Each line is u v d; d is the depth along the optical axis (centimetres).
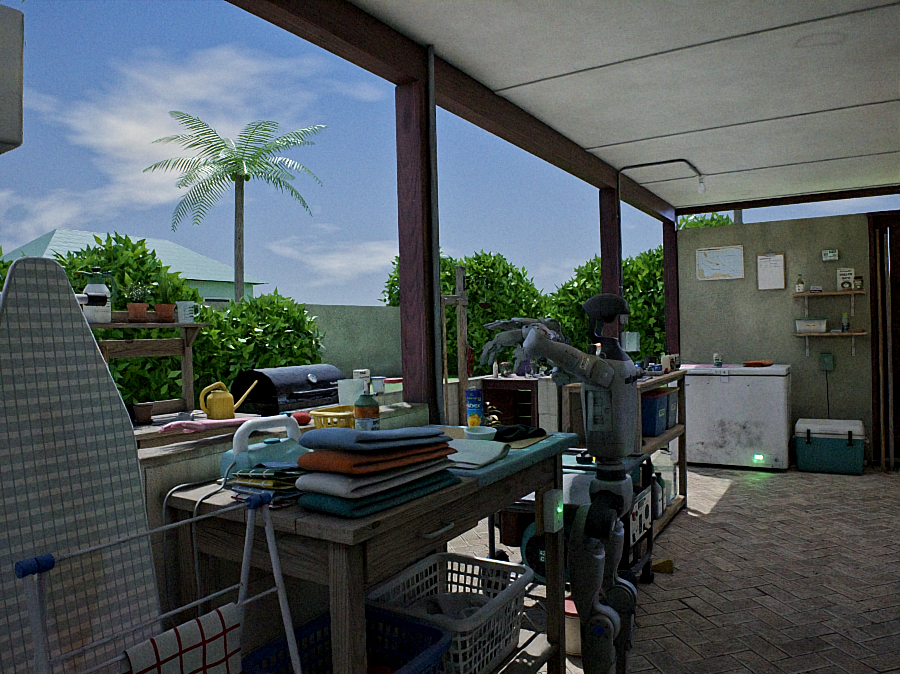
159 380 962.4
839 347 543.0
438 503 144.3
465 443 185.2
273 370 369.8
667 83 298.1
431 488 146.3
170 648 100.6
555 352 177.4
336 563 125.9
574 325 1600.3
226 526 144.5
